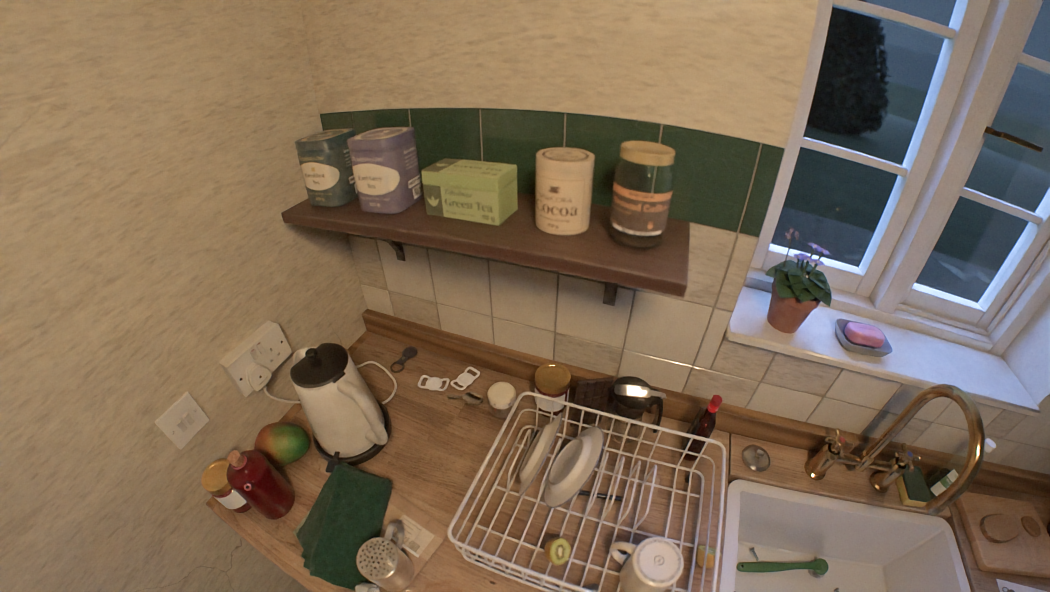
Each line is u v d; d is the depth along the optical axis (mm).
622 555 556
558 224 526
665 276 455
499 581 560
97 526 396
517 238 529
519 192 675
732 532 615
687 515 642
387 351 998
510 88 565
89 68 297
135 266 441
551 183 493
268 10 515
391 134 554
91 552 381
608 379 714
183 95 439
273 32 544
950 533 517
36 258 299
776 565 712
